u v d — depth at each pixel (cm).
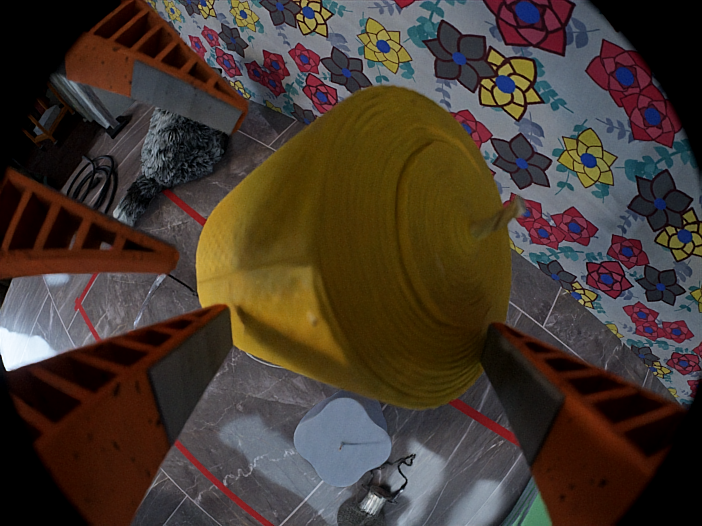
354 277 6.7
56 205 5.3
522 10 15.7
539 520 29.7
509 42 19.3
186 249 48.0
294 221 6.5
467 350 9.2
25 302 47.7
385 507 35.7
